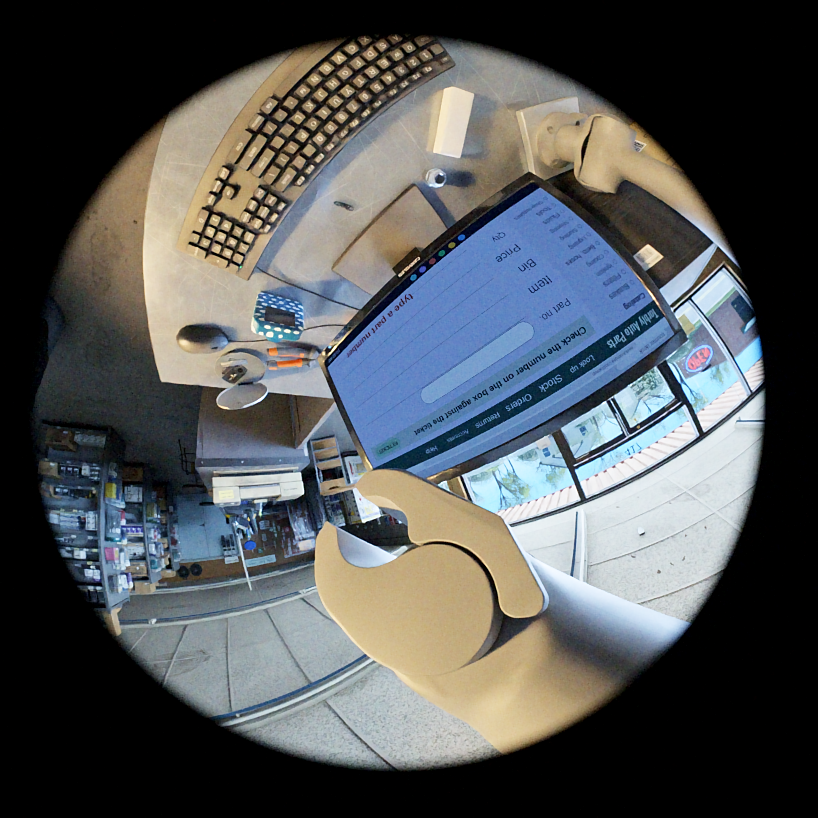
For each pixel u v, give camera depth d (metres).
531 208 0.179
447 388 0.270
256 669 0.699
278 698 0.419
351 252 0.295
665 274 0.120
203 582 3.033
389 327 0.312
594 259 0.152
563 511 2.411
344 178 0.195
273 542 5.348
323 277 0.332
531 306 0.204
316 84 0.065
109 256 0.372
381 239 0.289
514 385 0.225
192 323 0.285
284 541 5.591
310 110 0.092
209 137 0.076
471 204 0.268
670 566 0.425
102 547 0.647
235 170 0.124
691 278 0.117
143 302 0.714
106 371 0.824
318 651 1.040
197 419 1.930
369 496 0.108
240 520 3.028
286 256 0.271
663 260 0.118
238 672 0.609
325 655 0.985
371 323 0.330
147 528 1.791
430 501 0.077
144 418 1.472
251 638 1.146
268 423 1.260
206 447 0.913
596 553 1.109
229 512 1.741
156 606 1.268
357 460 4.939
